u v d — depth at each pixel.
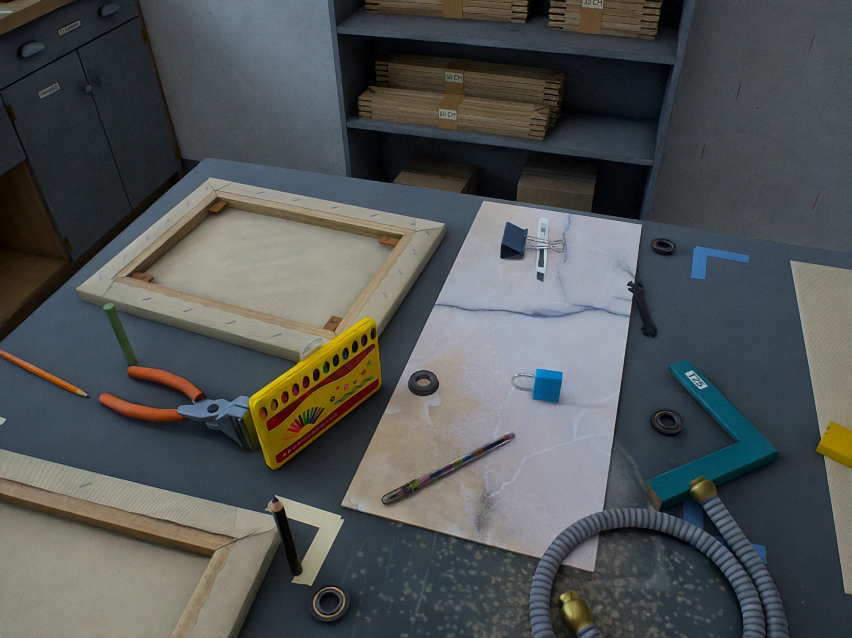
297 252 0.937
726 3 1.853
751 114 2.028
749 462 0.641
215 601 0.545
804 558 0.581
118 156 2.423
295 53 2.363
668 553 0.590
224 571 0.564
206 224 0.995
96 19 2.192
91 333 0.823
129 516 0.608
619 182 2.298
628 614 0.550
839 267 0.892
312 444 0.689
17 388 0.755
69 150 2.196
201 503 0.617
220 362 0.781
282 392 0.617
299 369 0.628
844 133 1.976
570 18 1.862
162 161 2.667
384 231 0.944
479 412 0.712
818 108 1.955
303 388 0.638
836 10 1.777
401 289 0.845
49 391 0.751
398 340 0.803
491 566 0.585
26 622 0.550
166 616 0.554
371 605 0.561
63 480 0.637
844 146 2.000
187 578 0.580
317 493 0.645
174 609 0.559
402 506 0.628
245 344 0.795
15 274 2.254
